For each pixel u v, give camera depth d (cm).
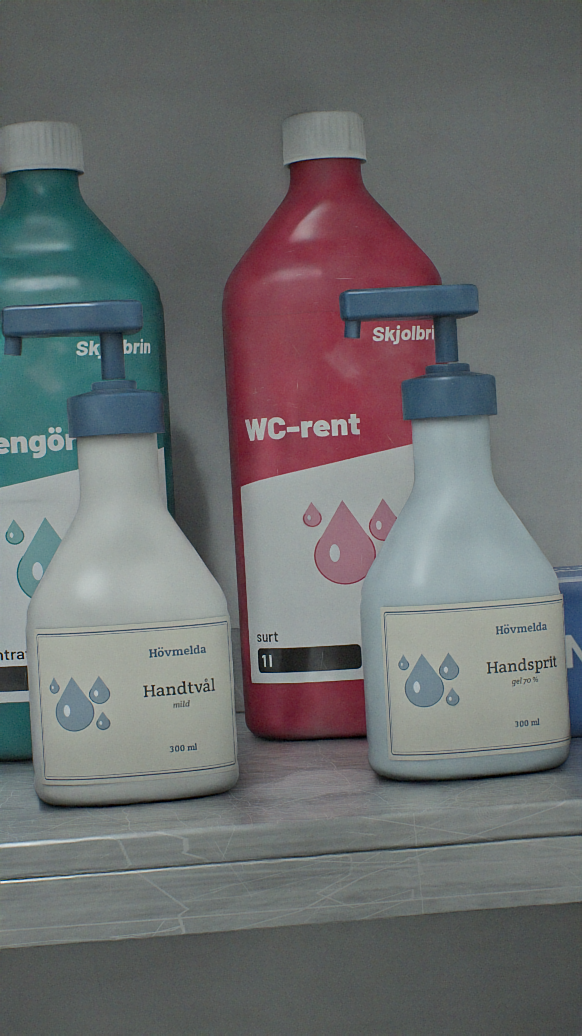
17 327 72.0
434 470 73.5
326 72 98.6
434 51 99.2
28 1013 97.4
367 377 85.3
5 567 84.0
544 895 67.3
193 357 98.0
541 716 73.0
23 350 83.7
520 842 67.2
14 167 85.3
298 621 85.3
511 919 100.0
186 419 98.0
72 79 97.2
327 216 86.1
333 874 66.4
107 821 68.1
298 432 85.2
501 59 99.6
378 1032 99.3
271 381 85.3
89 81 97.3
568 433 100.2
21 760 84.9
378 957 99.3
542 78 99.9
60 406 83.8
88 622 70.8
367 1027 99.3
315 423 85.1
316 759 80.2
